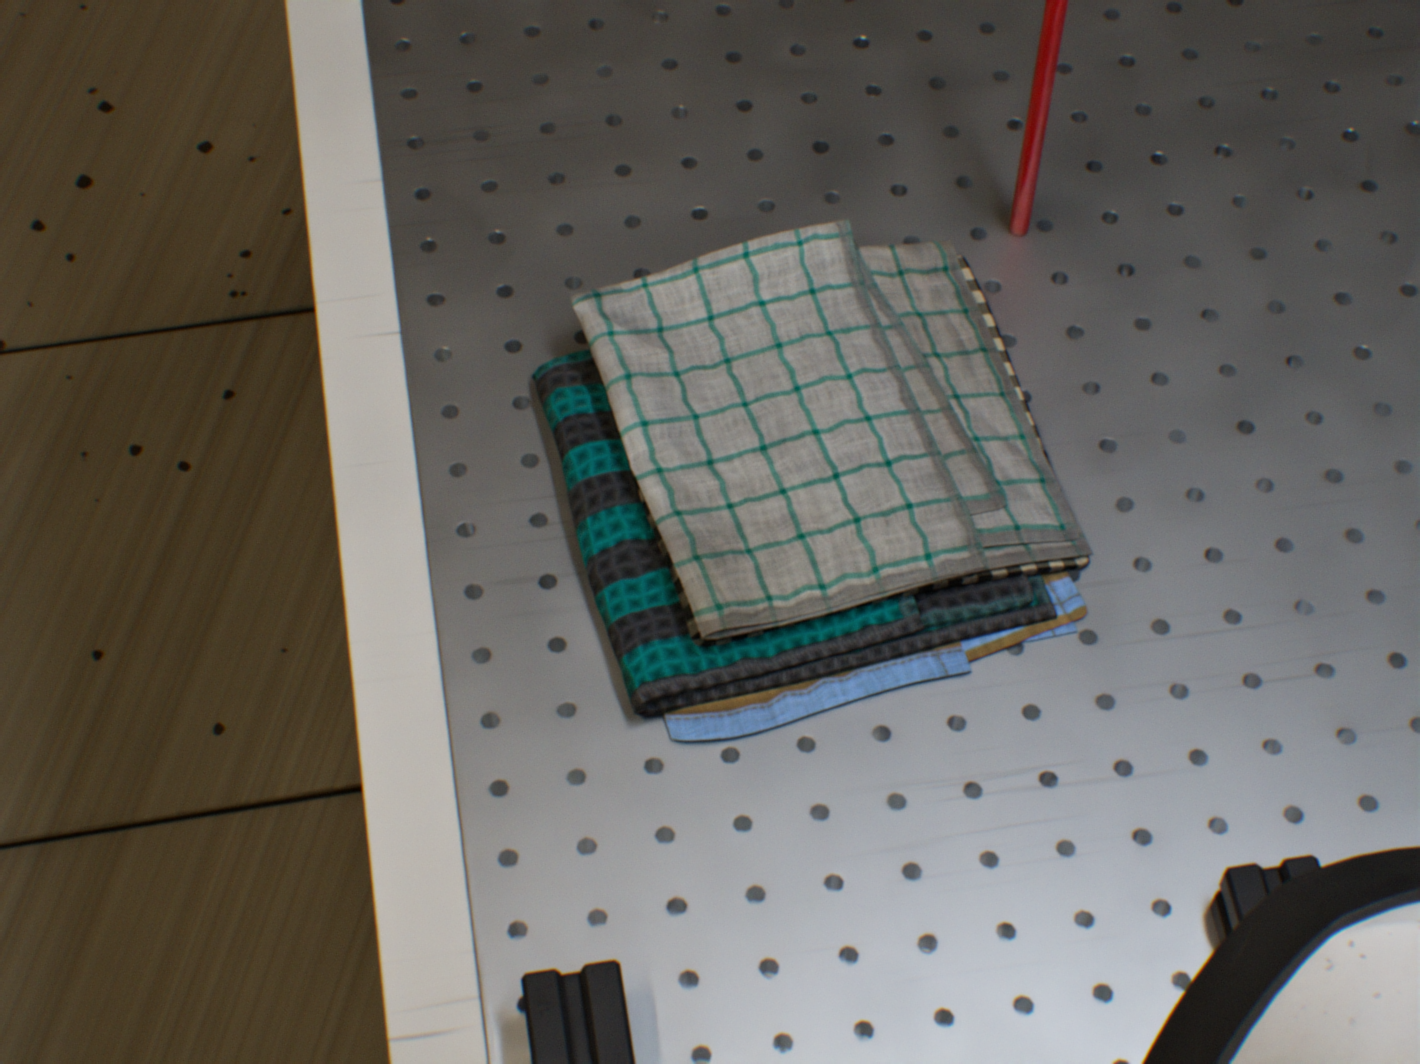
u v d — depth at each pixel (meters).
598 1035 0.769
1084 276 0.962
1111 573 0.894
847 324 0.914
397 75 1.008
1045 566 0.885
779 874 0.831
